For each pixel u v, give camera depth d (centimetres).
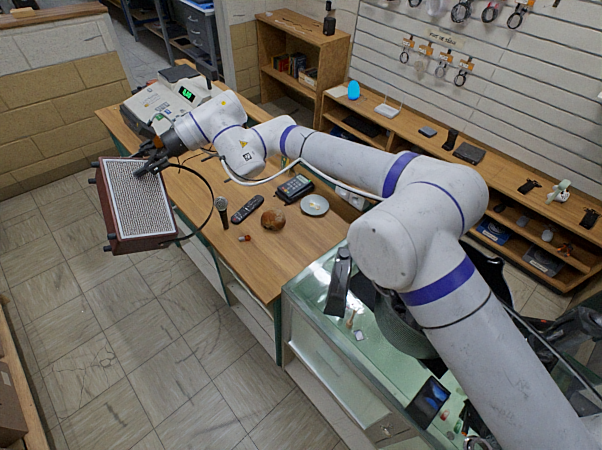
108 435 149.3
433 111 244.7
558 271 206.2
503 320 46.4
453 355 47.9
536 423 44.7
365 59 266.4
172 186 134.2
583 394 80.9
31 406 145.2
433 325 48.1
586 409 80.0
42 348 173.4
